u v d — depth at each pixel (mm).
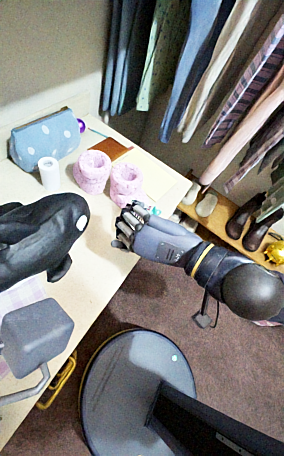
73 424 945
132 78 686
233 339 1335
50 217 379
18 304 379
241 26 402
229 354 1282
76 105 627
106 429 772
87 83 629
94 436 754
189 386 911
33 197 495
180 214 1300
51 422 930
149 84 631
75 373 1038
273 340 1404
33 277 408
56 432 919
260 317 231
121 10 512
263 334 1406
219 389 1172
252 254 1100
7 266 332
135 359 908
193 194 1127
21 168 512
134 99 788
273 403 1210
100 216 517
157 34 516
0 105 448
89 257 459
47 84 515
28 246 346
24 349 78
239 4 391
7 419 305
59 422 937
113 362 881
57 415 946
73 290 417
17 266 339
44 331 86
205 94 517
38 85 496
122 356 901
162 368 918
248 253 1096
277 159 709
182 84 564
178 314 1322
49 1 404
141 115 1123
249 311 232
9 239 319
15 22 378
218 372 1214
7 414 308
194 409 613
